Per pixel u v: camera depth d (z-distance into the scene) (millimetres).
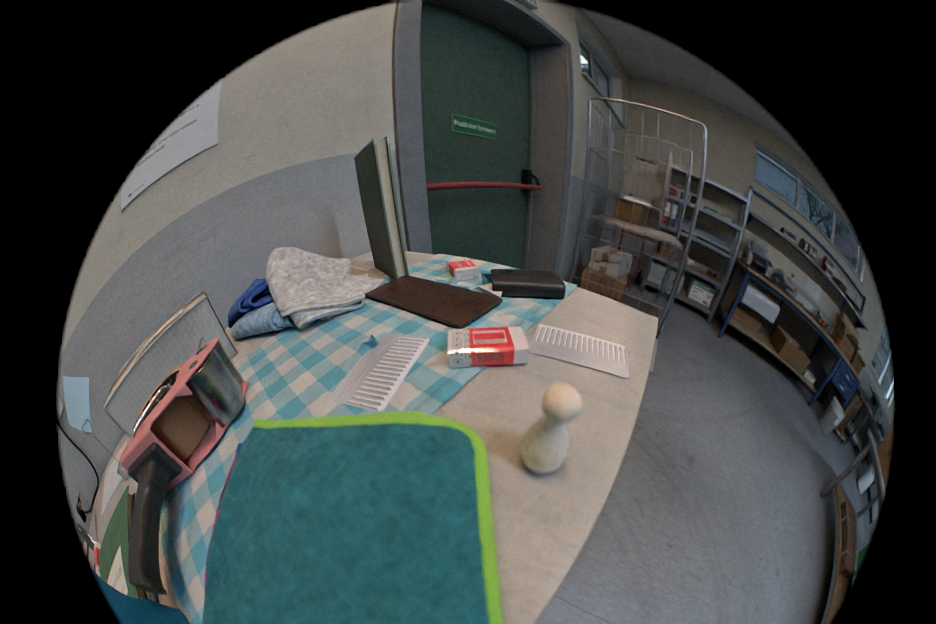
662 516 851
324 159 276
